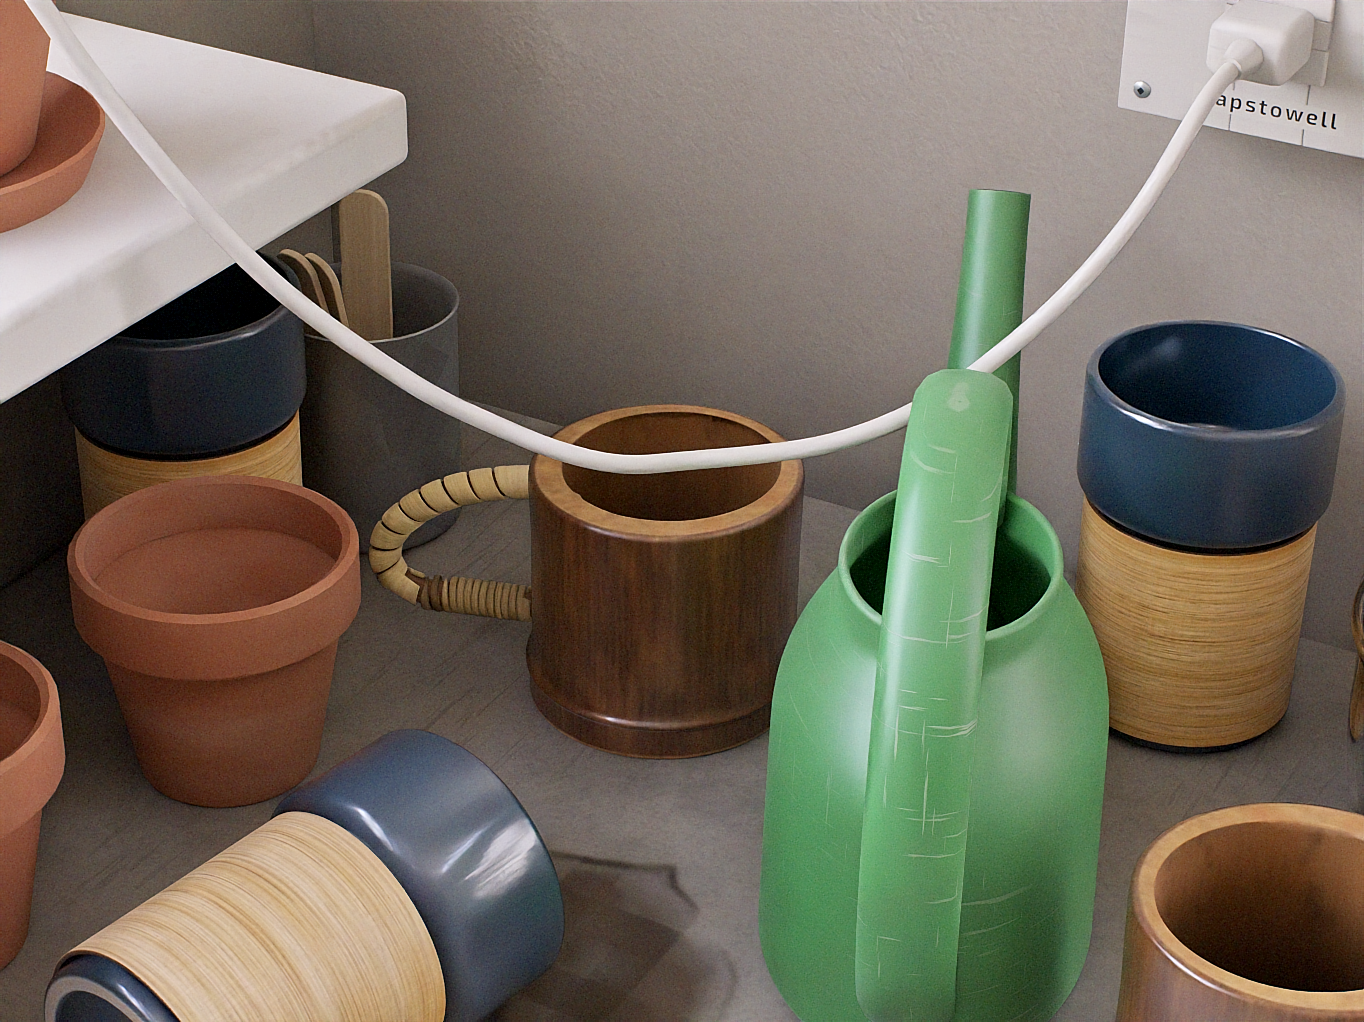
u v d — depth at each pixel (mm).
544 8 1064
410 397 1006
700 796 908
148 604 915
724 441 957
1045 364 1024
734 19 1025
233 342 913
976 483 718
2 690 836
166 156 742
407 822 760
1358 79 872
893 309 1046
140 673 866
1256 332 928
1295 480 878
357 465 1014
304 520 915
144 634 849
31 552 1016
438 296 1038
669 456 824
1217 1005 702
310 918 736
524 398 1154
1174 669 912
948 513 712
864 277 1046
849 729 762
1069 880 790
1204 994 703
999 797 754
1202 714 920
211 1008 712
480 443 1109
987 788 753
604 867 875
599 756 926
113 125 839
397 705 950
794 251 1056
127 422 921
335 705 950
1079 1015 818
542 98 1083
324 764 920
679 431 960
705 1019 814
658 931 847
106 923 848
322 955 733
